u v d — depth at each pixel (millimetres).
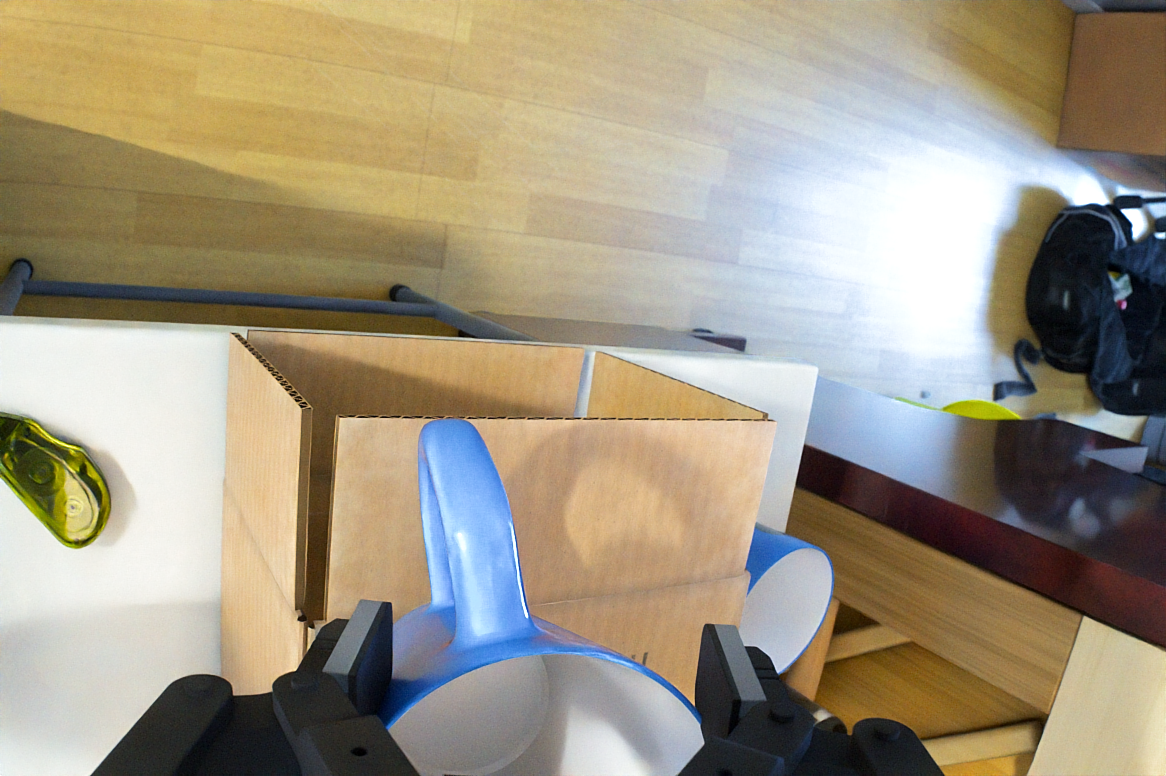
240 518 357
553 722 276
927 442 764
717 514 362
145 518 385
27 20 847
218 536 407
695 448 346
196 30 960
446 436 208
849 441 715
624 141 1337
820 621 513
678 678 376
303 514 275
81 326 352
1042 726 551
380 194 1147
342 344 415
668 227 1423
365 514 275
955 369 1980
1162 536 548
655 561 349
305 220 1100
